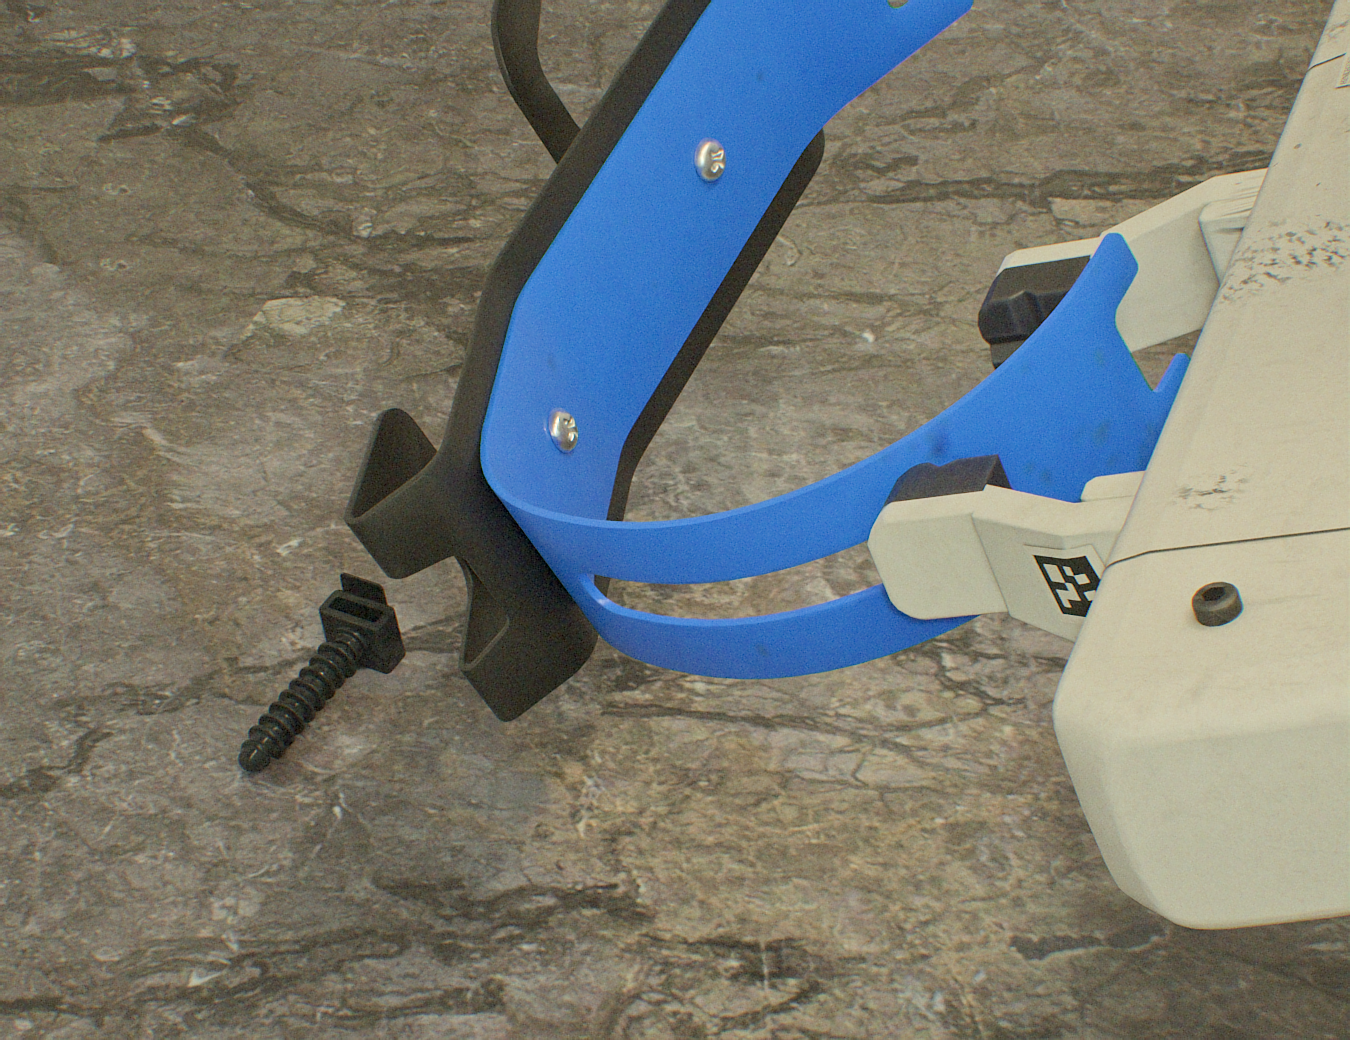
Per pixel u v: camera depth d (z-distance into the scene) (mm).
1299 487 475
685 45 635
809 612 552
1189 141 894
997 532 514
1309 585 456
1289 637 448
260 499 809
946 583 527
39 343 863
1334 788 444
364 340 854
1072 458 545
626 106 625
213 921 705
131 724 753
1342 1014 664
